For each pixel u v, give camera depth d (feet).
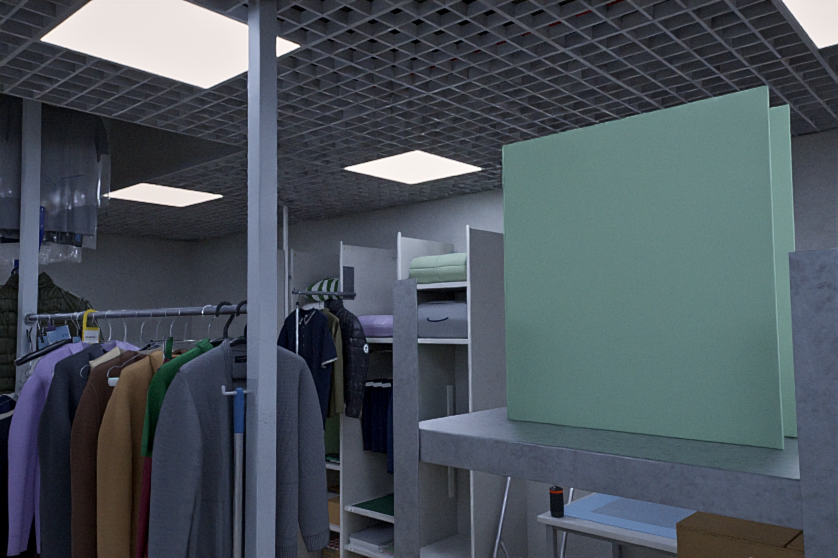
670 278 2.119
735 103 2.013
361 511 14.736
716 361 2.017
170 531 5.691
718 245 2.027
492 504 13.082
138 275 21.966
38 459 7.870
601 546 12.844
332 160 12.058
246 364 6.372
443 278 13.601
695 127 2.088
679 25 6.773
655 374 2.139
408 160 12.096
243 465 6.324
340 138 10.677
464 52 7.347
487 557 12.875
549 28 7.015
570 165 2.372
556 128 10.302
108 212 17.481
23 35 6.862
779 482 1.571
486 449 2.127
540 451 1.996
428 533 14.418
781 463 1.717
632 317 2.197
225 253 22.024
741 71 8.238
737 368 1.978
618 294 2.232
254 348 6.036
